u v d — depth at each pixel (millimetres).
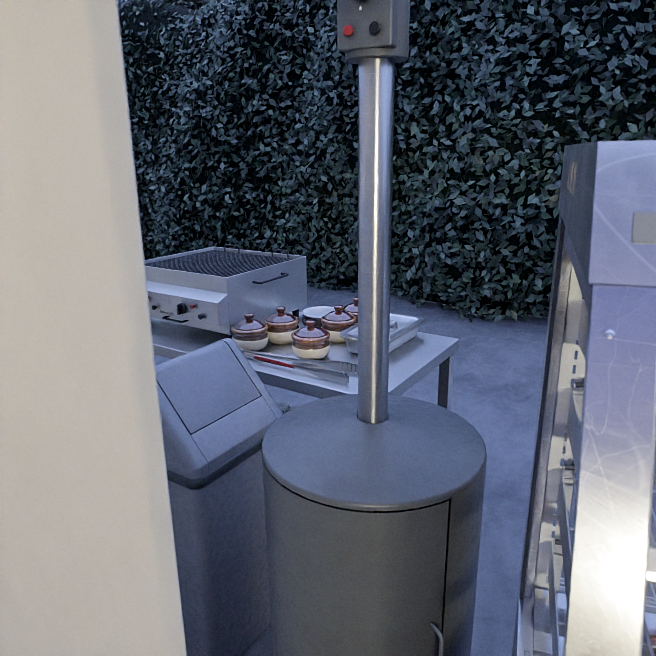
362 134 942
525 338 4192
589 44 3557
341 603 996
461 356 3846
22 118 385
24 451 518
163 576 446
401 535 942
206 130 5715
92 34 329
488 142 3905
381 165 947
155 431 401
